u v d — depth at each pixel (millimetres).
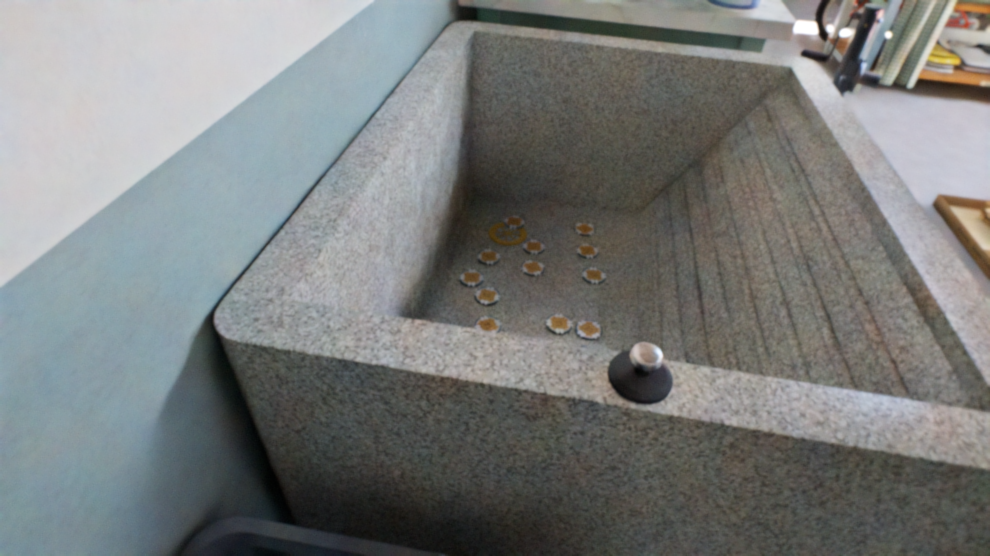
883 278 508
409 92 690
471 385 361
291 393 401
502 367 367
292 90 462
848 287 529
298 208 490
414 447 419
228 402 437
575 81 908
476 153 1022
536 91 929
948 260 484
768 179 737
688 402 353
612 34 969
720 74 863
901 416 354
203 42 349
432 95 701
